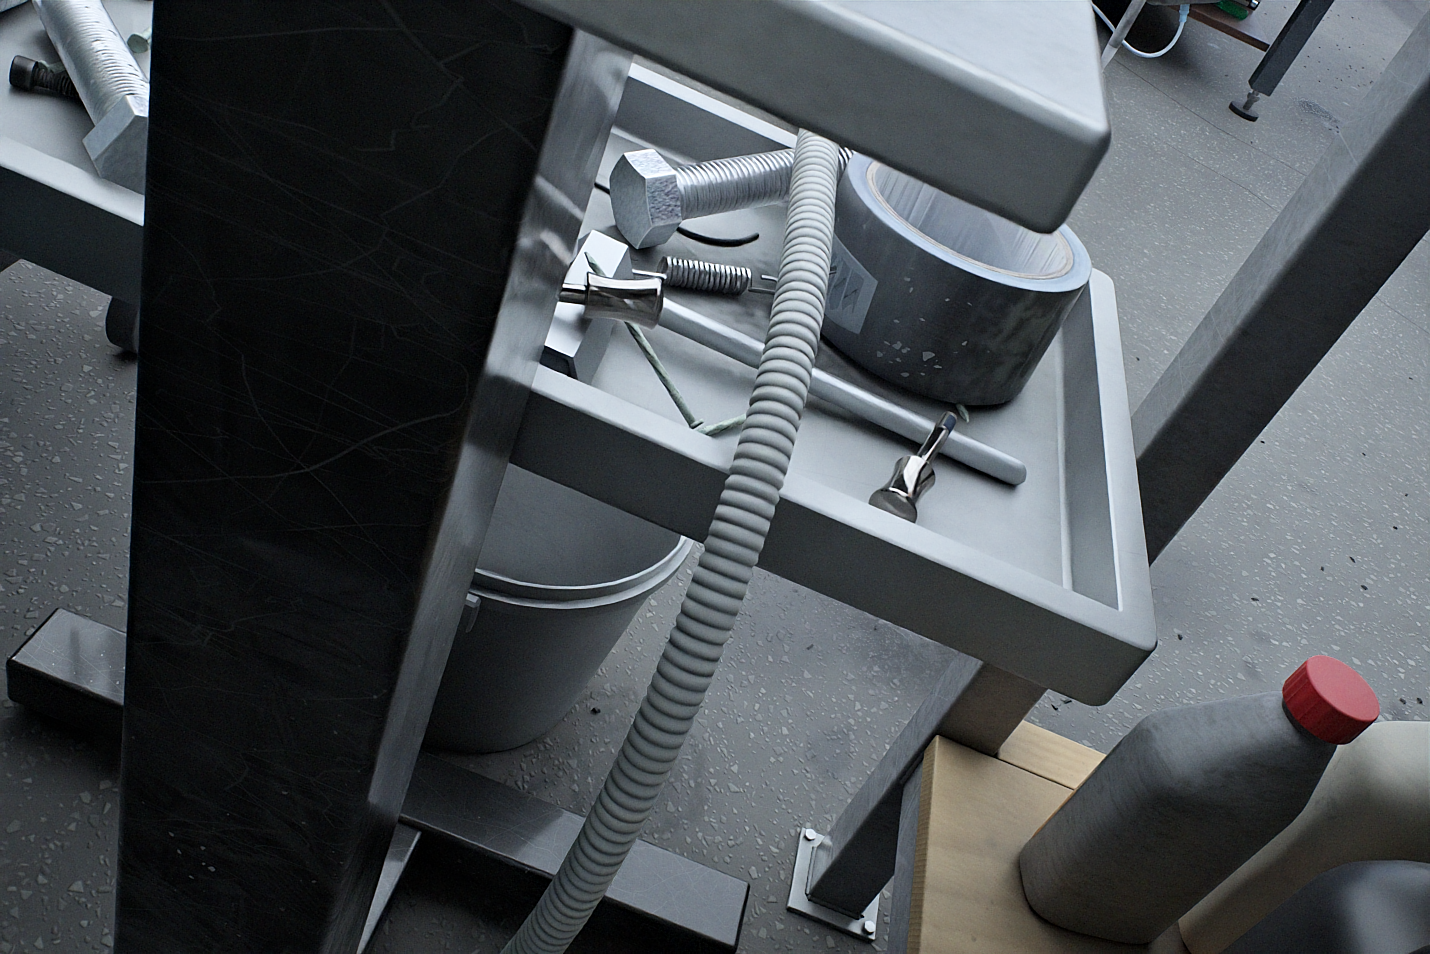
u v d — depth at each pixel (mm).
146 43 416
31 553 796
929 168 110
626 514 847
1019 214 111
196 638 294
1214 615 1226
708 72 109
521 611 665
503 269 215
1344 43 3724
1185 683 1128
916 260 407
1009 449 435
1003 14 120
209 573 278
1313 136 2766
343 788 319
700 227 474
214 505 264
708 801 842
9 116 371
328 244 218
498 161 202
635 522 839
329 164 208
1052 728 1019
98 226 319
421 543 259
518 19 187
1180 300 1791
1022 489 419
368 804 334
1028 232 471
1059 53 117
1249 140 2553
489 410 258
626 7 107
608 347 394
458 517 278
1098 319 480
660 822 816
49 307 965
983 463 411
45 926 636
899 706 975
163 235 224
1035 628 338
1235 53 3100
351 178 209
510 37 189
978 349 422
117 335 926
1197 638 1187
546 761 819
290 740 311
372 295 223
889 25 105
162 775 333
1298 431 1607
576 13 108
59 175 318
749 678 940
